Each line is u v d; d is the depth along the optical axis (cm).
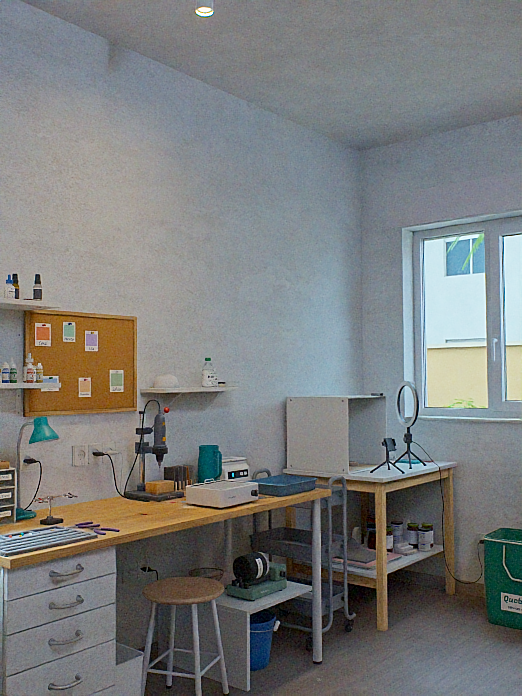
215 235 370.9
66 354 297.5
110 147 320.4
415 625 372.6
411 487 451.5
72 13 298.1
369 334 473.7
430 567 441.8
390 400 462.5
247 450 384.5
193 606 273.2
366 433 418.7
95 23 306.6
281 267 412.5
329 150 454.2
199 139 364.2
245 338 386.3
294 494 315.8
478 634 359.0
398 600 414.5
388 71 356.6
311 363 431.8
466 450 429.7
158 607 329.5
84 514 272.3
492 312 434.8
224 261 375.5
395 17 303.2
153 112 340.8
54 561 219.2
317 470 391.4
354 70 355.2
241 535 378.6
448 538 426.6
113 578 236.1
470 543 426.4
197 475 355.2
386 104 399.7
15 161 283.8
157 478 335.1
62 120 301.4
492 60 345.1
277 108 404.5
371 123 429.4
